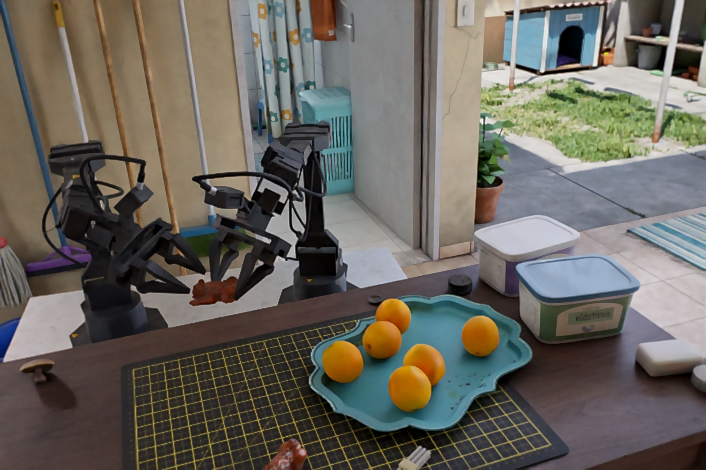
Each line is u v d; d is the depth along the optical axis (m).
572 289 1.083
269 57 4.376
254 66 5.302
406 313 1.120
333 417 0.960
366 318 1.167
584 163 4.263
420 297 1.231
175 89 2.363
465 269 1.372
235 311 1.516
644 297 2.700
